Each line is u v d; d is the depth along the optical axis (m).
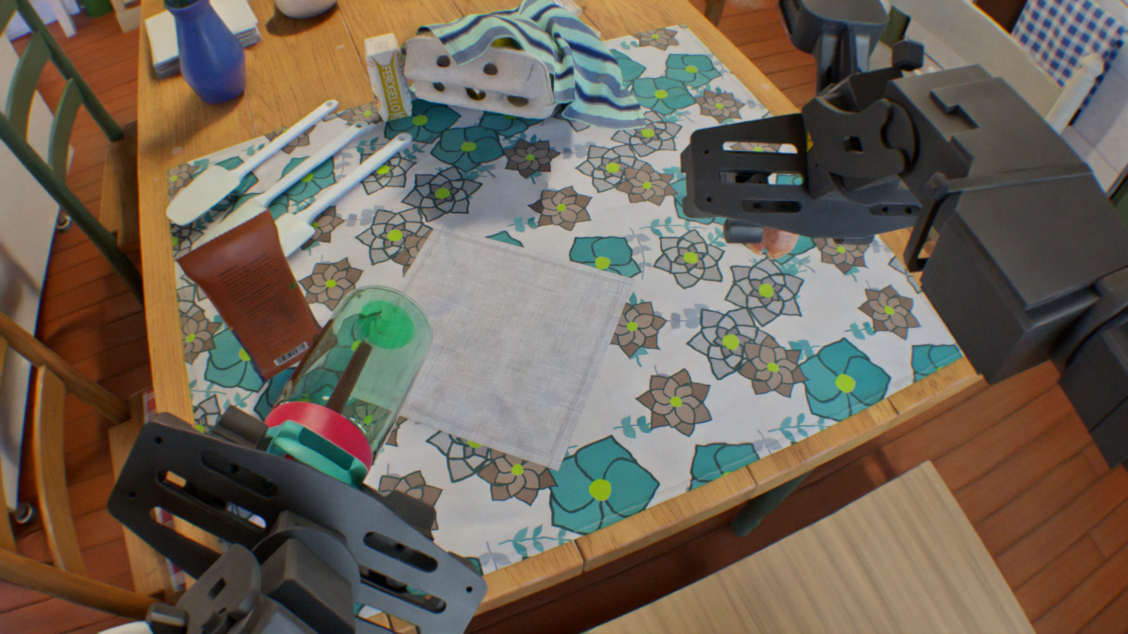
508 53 0.677
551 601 1.244
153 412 0.933
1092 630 1.135
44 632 1.176
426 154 0.797
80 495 1.348
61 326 1.593
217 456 0.260
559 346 0.653
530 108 0.731
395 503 0.309
